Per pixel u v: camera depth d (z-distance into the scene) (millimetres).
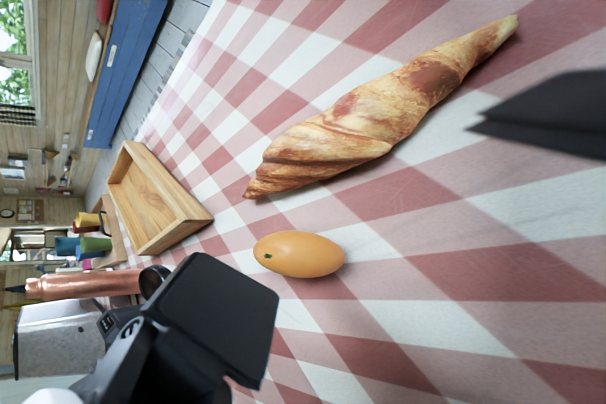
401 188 117
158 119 357
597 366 77
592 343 77
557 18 81
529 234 87
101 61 1557
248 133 203
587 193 77
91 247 567
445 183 104
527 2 86
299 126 137
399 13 116
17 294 2986
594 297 77
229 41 220
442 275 106
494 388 94
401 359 119
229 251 227
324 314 151
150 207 372
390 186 121
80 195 4259
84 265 863
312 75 154
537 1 84
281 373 180
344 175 139
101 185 3003
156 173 309
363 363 133
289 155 139
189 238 289
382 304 125
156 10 1301
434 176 107
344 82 138
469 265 99
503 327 92
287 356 175
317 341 155
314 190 155
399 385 120
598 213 76
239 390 220
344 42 138
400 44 116
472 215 98
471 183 98
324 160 127
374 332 128
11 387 1997
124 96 1861
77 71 1882
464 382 101
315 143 127
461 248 101
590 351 77
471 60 92
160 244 307
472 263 98
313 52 153
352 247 136
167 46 1379
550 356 84
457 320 102
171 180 300
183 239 301
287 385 176
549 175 83
